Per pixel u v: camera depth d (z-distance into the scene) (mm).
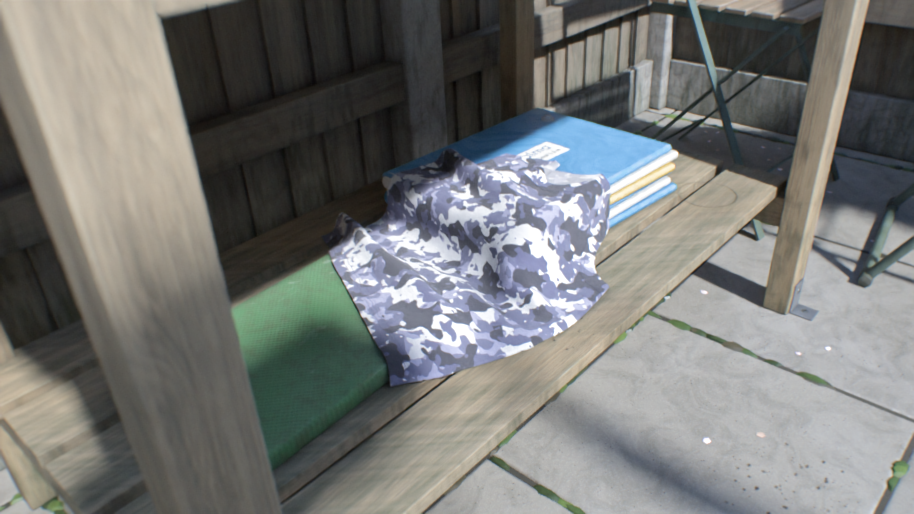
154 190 341
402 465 754
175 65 1109
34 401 863
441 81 1478
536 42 1691
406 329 895
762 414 1126
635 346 1280
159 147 336
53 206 332
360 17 1344
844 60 1096
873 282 1415
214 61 1163
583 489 1018
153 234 348
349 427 804
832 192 1738
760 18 1408
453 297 950
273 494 467
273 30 1216
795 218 1245
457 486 1030
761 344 1270
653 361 1244
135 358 362
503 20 1490
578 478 1035
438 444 776
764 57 2010
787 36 1953
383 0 1367
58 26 289
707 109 2166
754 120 2084
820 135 1161
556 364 879
